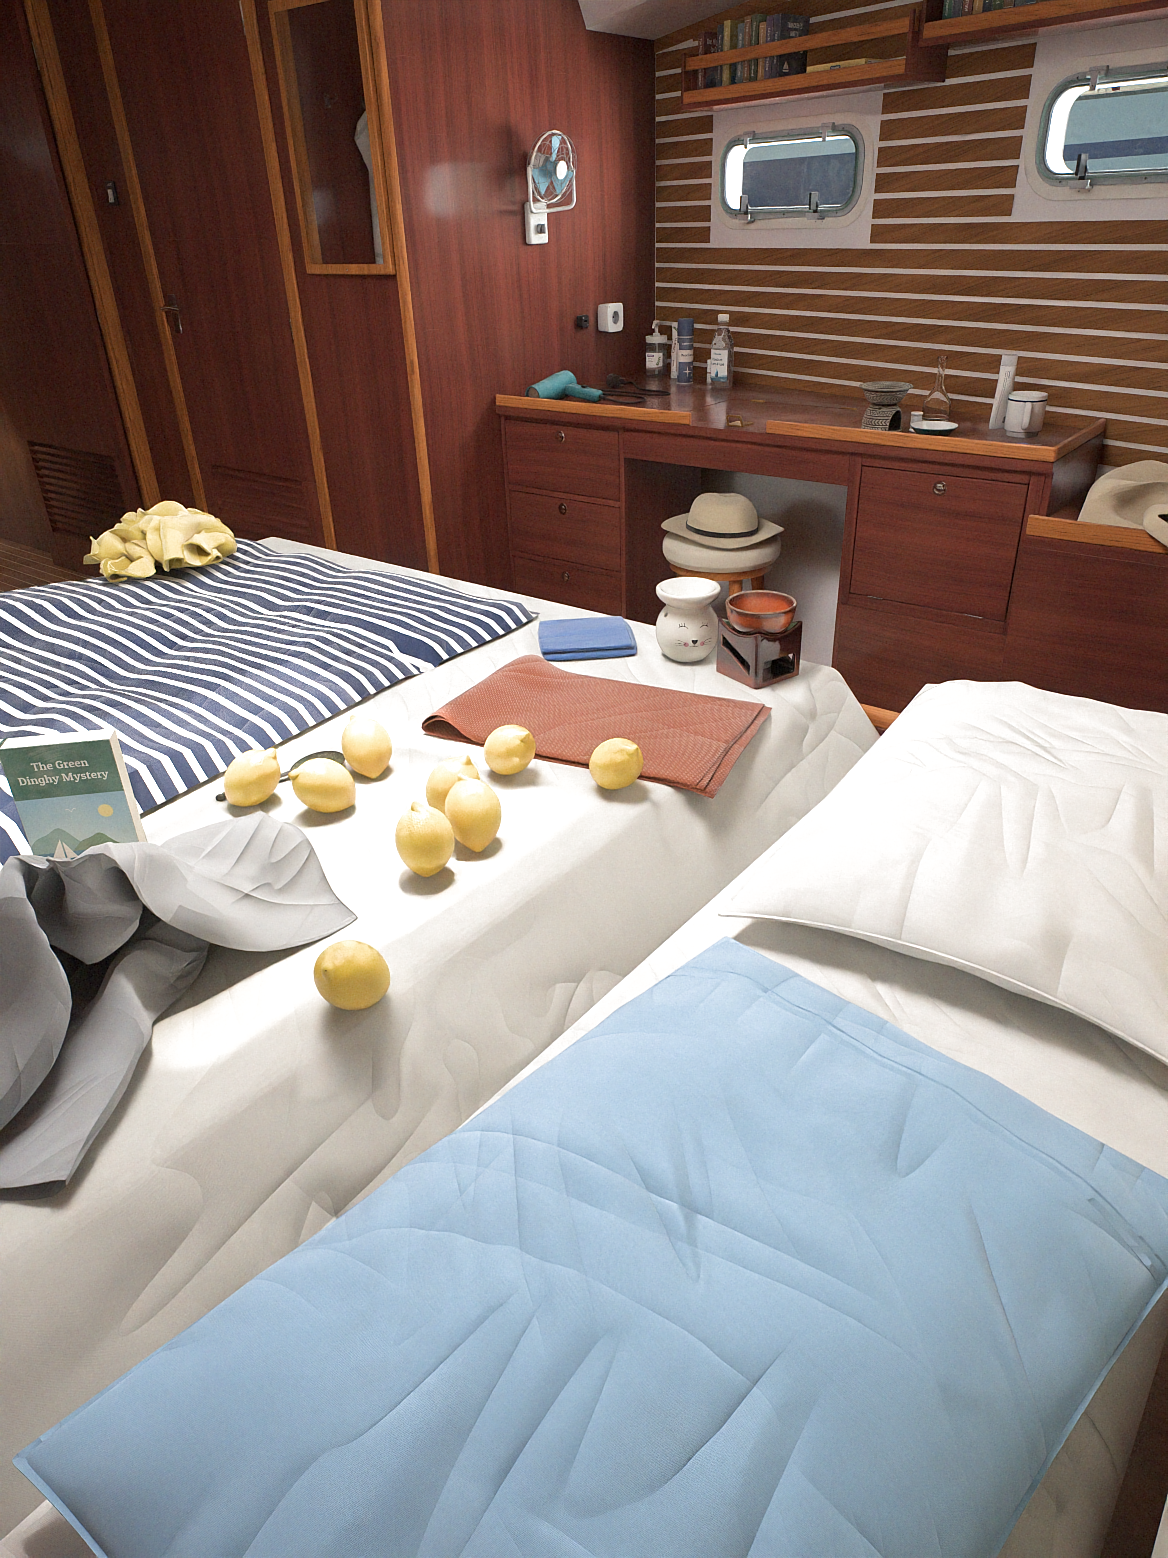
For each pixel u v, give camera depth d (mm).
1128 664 2089
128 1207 721
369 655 1509
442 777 1099
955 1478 479
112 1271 702
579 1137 617
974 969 847
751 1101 642
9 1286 666
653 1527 438
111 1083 769
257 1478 478
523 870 1054
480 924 980
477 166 2715
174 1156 751
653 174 3279
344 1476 463
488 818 1062
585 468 2912
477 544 3111
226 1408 506
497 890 1024
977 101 2410
